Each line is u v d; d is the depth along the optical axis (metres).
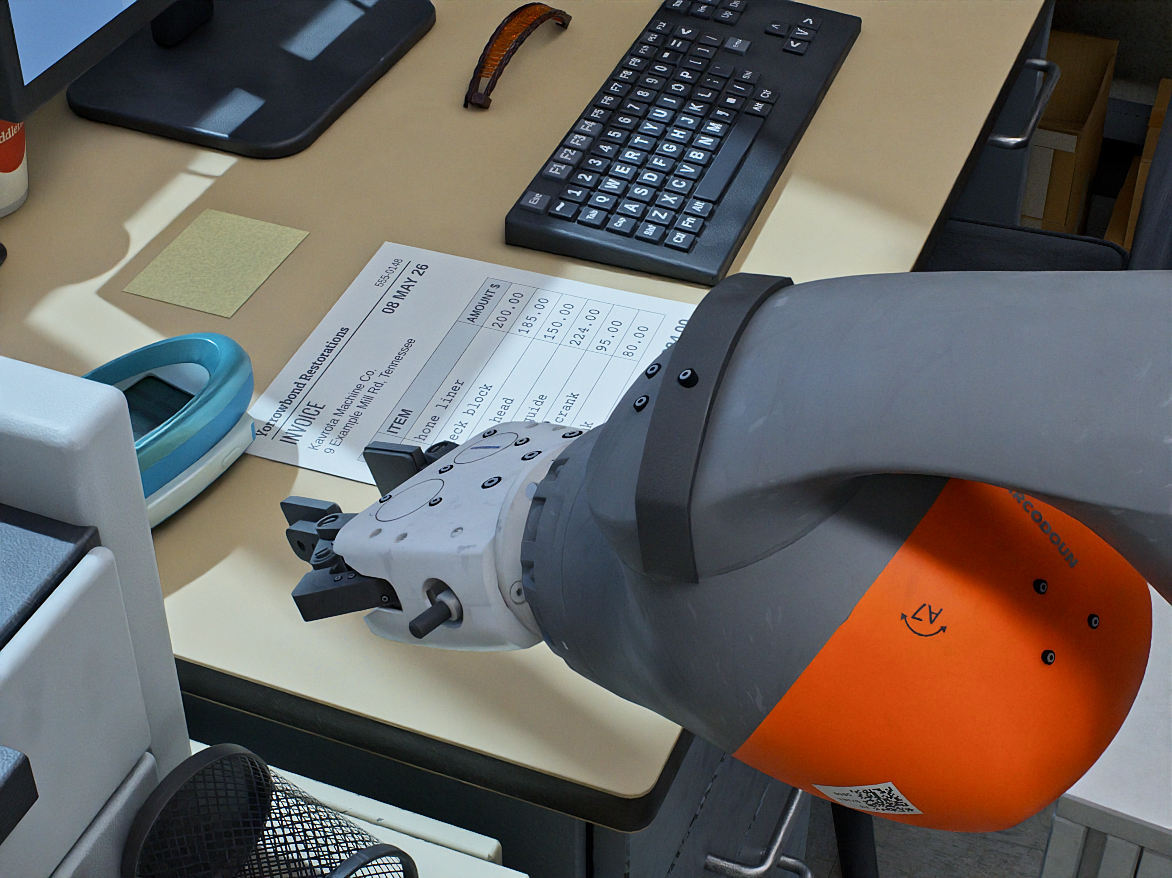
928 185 1.304
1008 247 1.747
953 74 1.420
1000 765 0.555
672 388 0.556
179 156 1.331
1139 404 0.491
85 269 1.227
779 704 0.564
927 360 0.521
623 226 1.230
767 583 0.552
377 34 1.438
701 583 0.561
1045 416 0.500
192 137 1.337
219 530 1.040
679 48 1.403
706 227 1.241
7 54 1.153
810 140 1.348
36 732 0.757
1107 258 1.746
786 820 1.192
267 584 1.008
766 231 1.261
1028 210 2.287
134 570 0.823
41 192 1.296
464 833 0.922
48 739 0.766
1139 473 0.486
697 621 0.568
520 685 0.954
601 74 1.418
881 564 0.548
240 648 0.973
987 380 0.510
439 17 1.486
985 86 1.406
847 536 0.548
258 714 0.971
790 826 1.190
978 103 1.388
